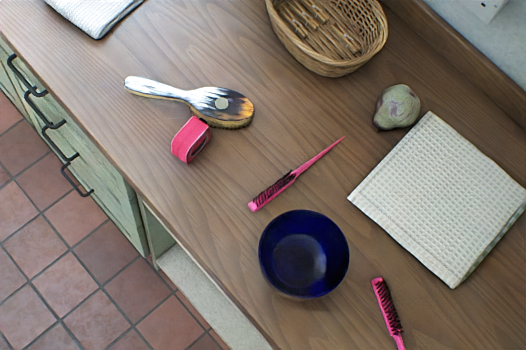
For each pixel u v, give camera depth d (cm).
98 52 112.9
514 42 102.4
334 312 98.0
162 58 113.0
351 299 98.8
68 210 199.5
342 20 116.8
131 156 105.9
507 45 104.0
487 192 104.0
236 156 106.7
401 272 100.7
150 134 107.5
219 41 114.8
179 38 114.7
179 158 106.2
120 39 114.1
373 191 103.3
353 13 115.3
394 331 96.5
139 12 116.3
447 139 107.0
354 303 98.6
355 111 110.8
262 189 104.8
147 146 106.7
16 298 188.9
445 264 99.1
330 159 107.3
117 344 185.4
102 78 111.0
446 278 98.8
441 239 100.6
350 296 99.0
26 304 188.4
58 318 187.5
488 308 99.2
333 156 107.5
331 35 115.7
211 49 114.1
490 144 109.7
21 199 200.2
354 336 96.8
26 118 194.6
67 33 114.1
